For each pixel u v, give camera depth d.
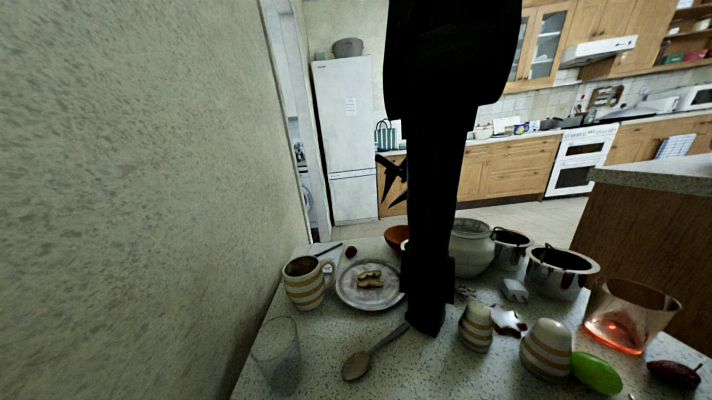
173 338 0.233
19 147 0.142
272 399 0.252
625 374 0.244
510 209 2.474
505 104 2.641
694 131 2.334
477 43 0.124
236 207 0.388
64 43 0.173
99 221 0.178
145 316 0.206
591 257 0.584
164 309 0.225
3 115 0.138
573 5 2.062
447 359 0.273
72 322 0.156
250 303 0.400
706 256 0.410
